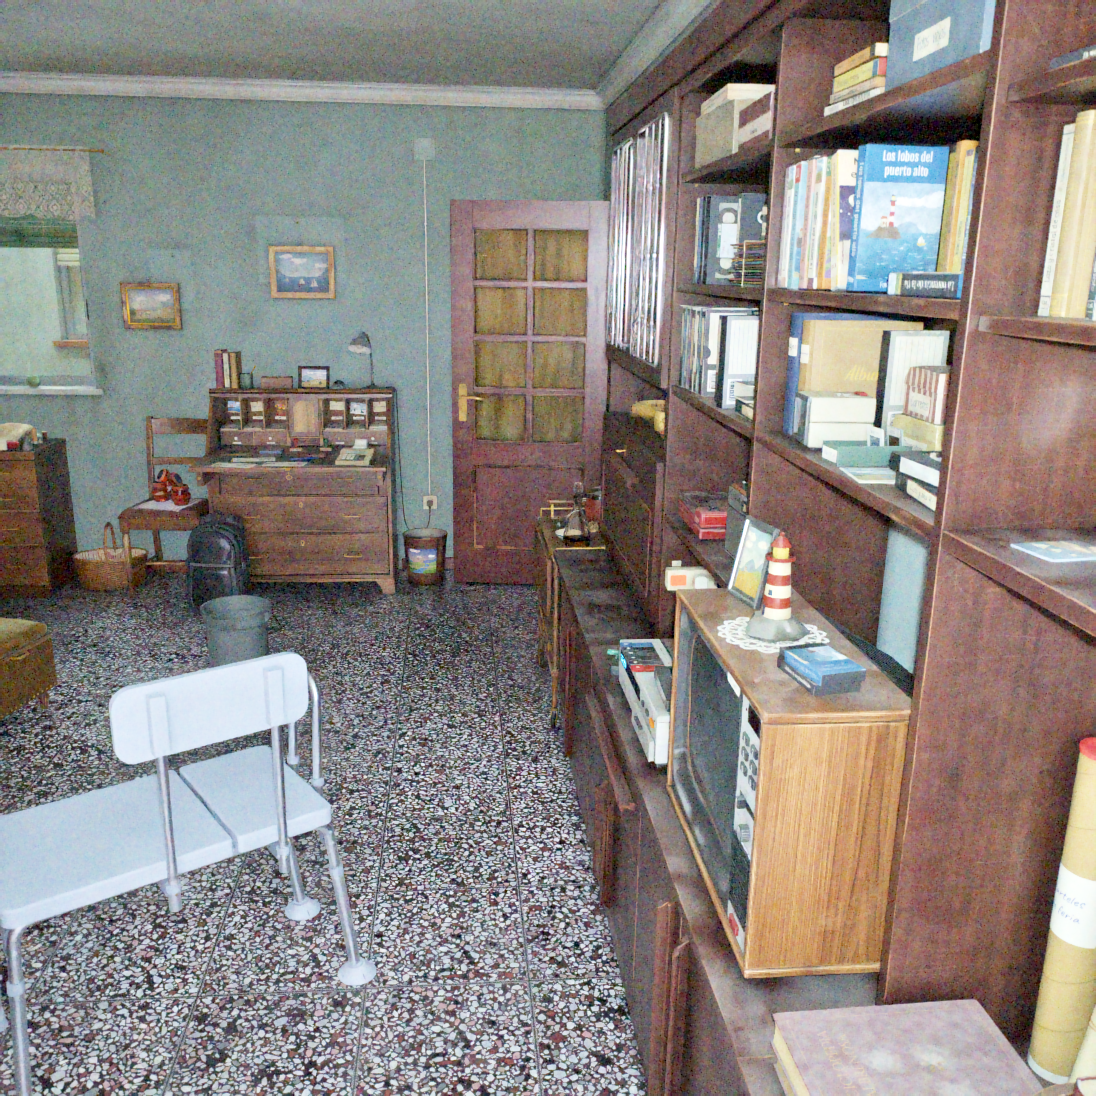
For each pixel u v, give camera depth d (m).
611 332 3.428
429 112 5.299
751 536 1.759
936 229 1.428
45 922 2.713
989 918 1.288
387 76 4.996
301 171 5.320
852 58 1.550
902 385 1.649
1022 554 1.042
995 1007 1.326
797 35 1.676
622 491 3.175
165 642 4.735
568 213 5.125
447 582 5.706
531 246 5.186
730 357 2.112
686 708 1.809
